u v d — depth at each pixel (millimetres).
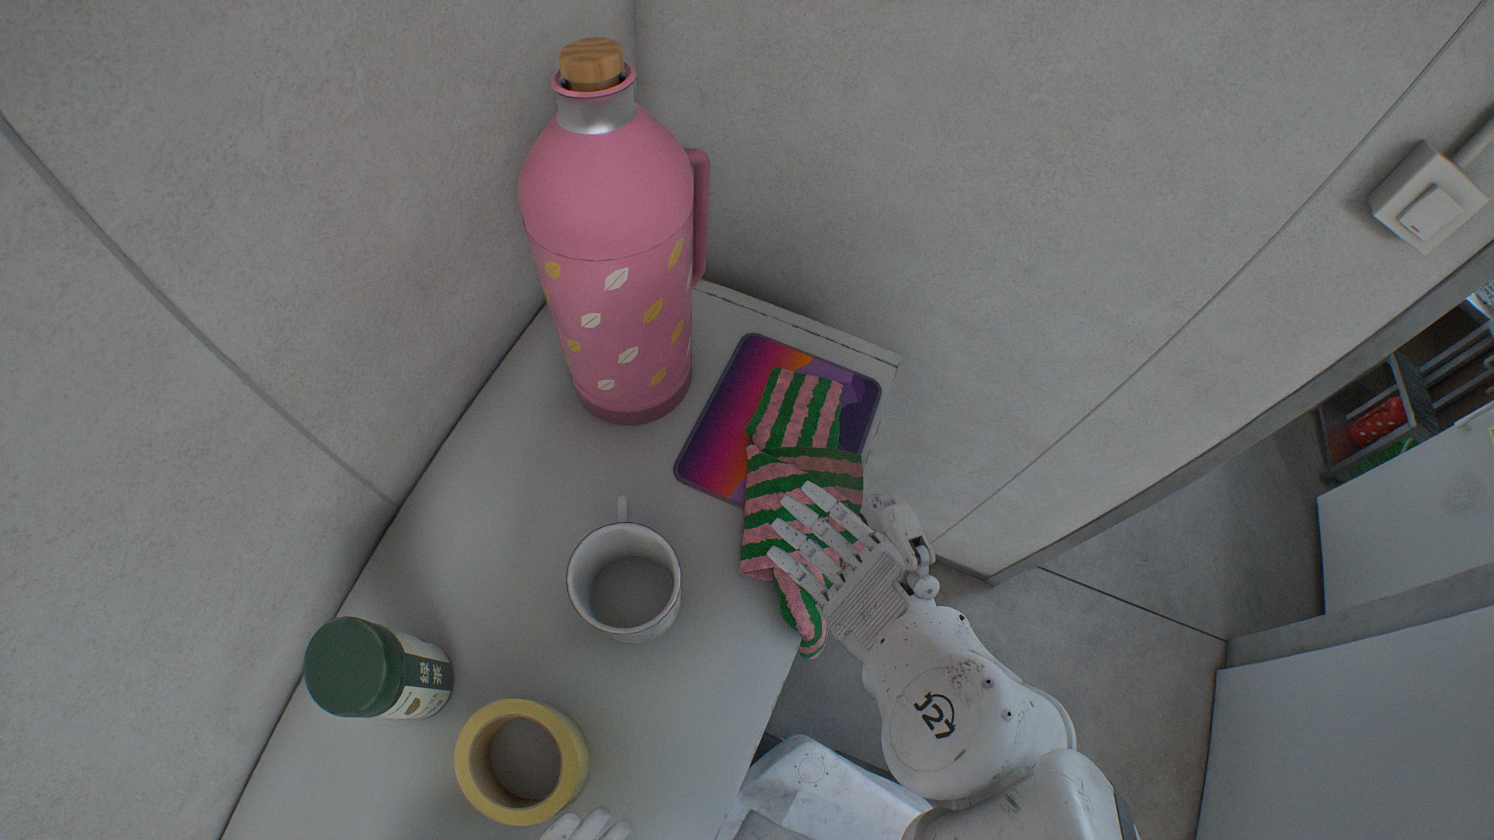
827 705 1275
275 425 337
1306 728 936
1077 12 376
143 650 254
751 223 762
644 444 578
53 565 185
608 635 484
